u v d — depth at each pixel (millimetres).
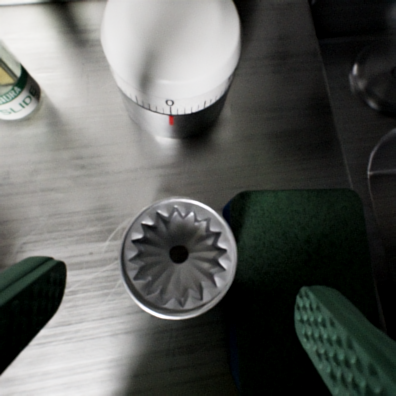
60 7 185
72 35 182
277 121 183
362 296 136
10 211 160
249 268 134
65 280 94
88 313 154
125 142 173
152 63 117
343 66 250
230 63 126
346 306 80
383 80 242
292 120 184
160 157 173
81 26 184
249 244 136
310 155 181
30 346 149
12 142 167
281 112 185
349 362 66
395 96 240
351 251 139
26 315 72
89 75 178
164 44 117
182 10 121
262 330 129
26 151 167
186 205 121
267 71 189
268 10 198
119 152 171
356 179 232
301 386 126
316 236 139
